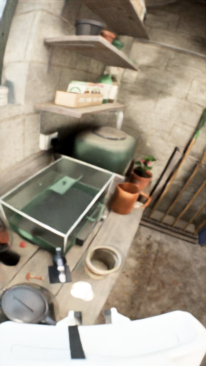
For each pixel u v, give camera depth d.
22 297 0.268
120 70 1.146
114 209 0.771
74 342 0.082
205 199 1.707
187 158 1.344
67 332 0.103
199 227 1.644
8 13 0.261
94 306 0.402
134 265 1.385
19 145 0.644
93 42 0.373
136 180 1.511
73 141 0.962
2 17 0.261
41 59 0.456
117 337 0.094
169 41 0.906
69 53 0.554
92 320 0.359
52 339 0.090
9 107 0.489
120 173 1.009
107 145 0.901
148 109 1.413
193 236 1.701
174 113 1.337
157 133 1.523
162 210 2.043
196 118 1.275
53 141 0.767
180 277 1.309
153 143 1.602
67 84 0.700
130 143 1.008
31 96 0.547
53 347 0.078
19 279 0.425
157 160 1.693
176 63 1.029
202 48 0.831
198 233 1.846
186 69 1.030
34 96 0.561
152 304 1.055
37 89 0.550
